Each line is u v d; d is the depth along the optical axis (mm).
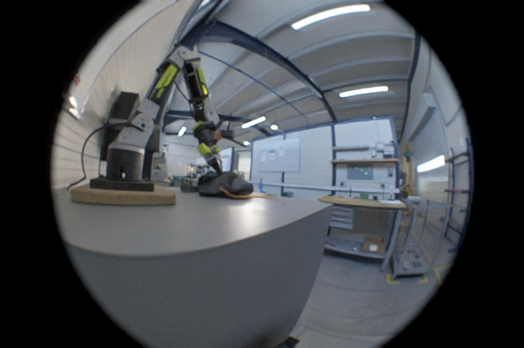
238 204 266
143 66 379
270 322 146
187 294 64
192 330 50
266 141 3238
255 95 5216
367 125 1581
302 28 1548
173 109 4997
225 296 89
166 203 179
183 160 8678
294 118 7035
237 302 99
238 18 1258
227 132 420
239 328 94
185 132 8597
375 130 1483
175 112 4805
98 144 213
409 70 1176
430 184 1546
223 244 95
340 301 626
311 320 492
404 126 3609
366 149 1612
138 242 59
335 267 1205
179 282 63
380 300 397
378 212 1392
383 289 514
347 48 1855
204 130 413
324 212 264
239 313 98
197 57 277
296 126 8040
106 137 268
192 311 61
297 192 2506
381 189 1378
